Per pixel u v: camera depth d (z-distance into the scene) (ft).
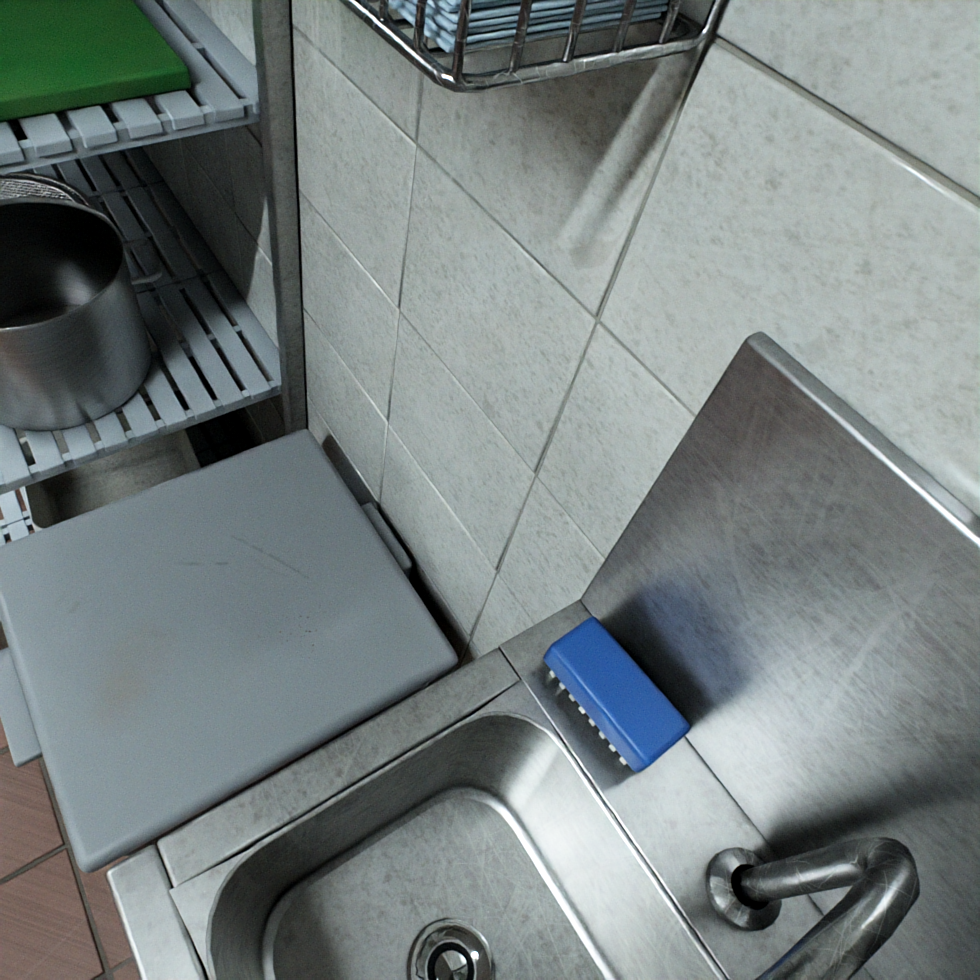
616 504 1.506
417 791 1.703
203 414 3.016
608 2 0.860
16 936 3.546
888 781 1.096
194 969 1.212
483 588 2.288
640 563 1.436
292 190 2.318
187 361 3.166
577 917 1.701
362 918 1.663
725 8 0.897
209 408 3.024
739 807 1.463
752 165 0.949
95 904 3.663
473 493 2.084
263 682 2.273
